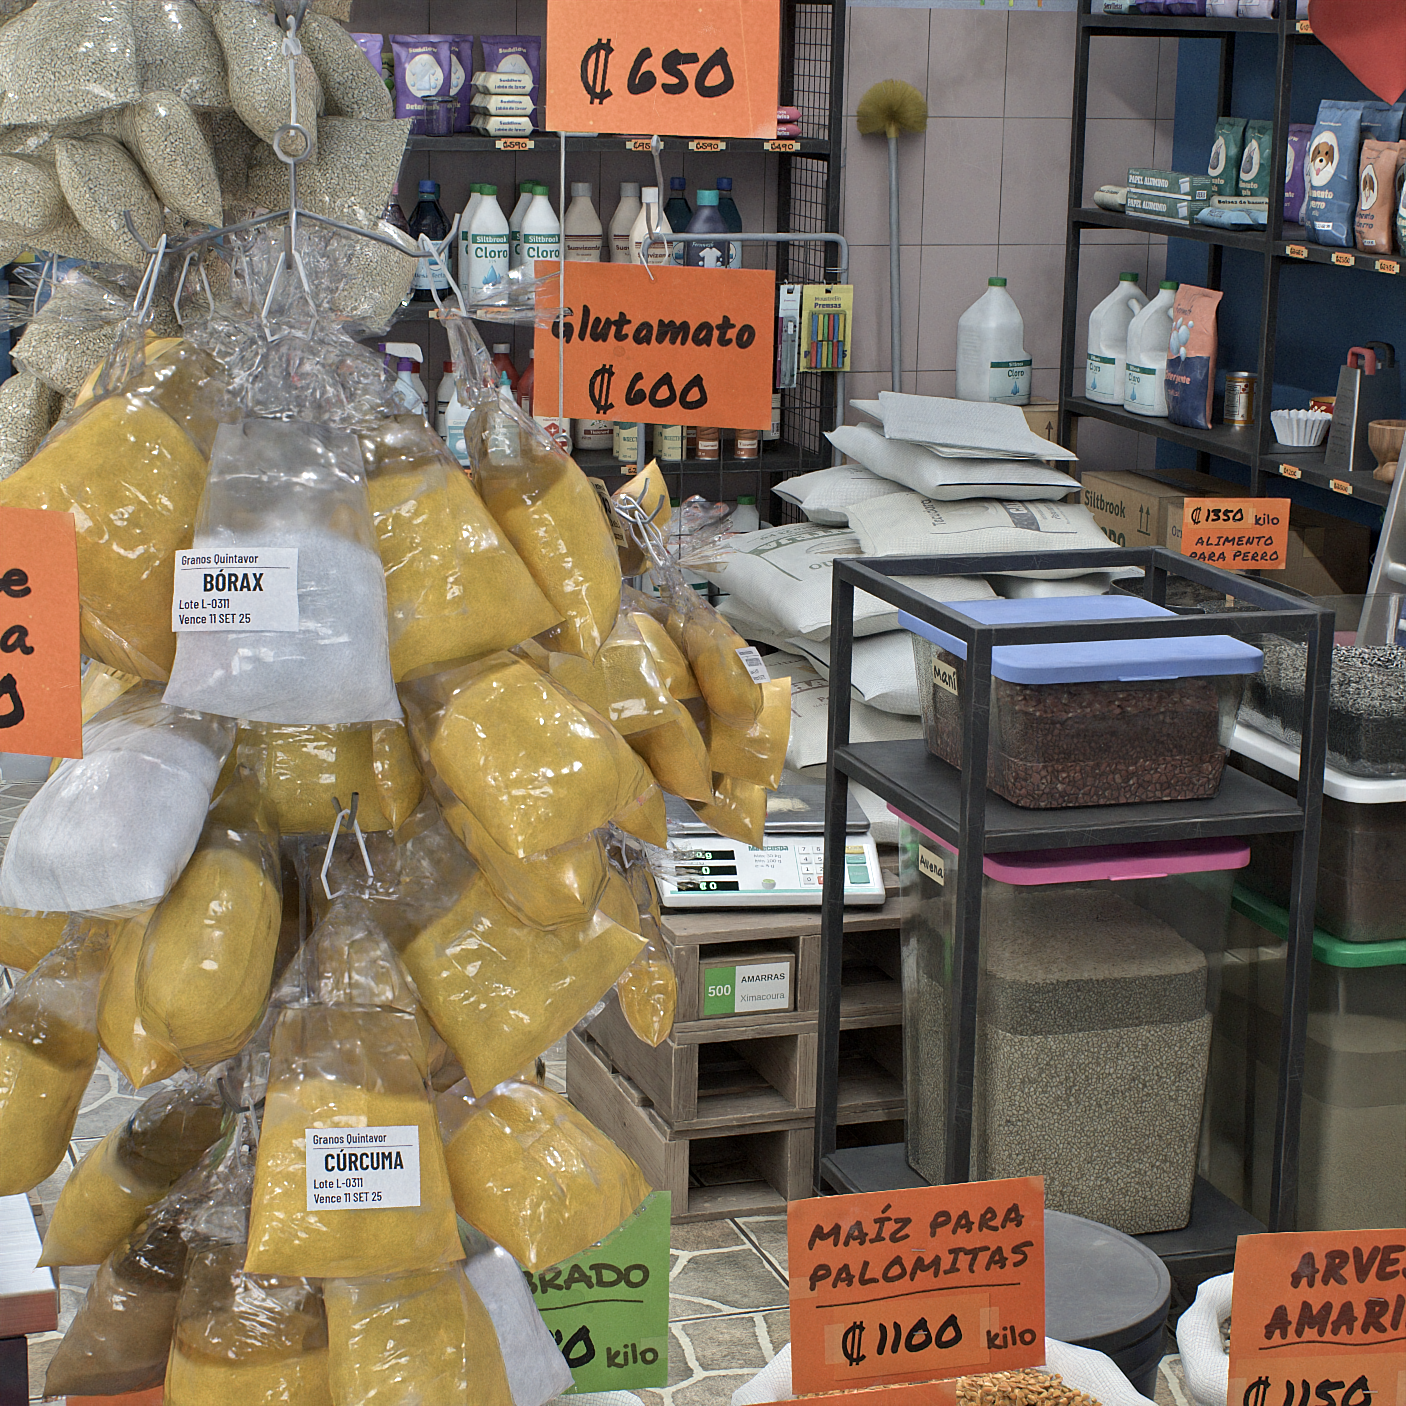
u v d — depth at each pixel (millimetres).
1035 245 7387
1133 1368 2637
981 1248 2375
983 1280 2380
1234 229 6422
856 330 7287
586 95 893
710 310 2309
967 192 7300
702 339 2316
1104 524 7090
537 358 2357
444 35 6606
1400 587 5256
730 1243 4453
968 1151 3903
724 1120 4495
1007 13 7232
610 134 6840
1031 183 7347
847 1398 1926
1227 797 4004
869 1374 2369
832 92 6761
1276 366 7020
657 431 6917
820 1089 4348
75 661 1216
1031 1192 2378
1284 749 4196
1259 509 5954
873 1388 2399
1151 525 6880
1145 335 6821
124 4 1614
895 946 4647
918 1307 2371
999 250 7359
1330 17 3757
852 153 7185
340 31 1755
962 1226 2369
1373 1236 2089
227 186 1754
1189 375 6625
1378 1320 2100
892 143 7113
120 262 1696
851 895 4520
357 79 1741
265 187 1723
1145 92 7390
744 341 2307
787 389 7264
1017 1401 2394
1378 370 6080
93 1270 4310
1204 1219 4166
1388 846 4053
